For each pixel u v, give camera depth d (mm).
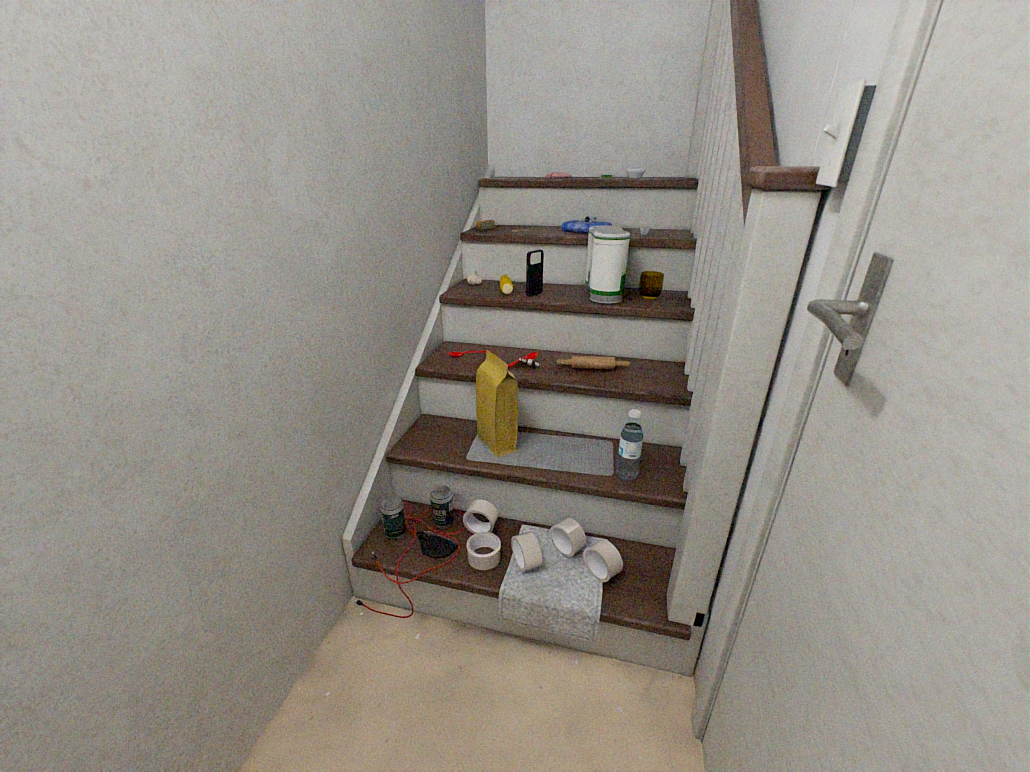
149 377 728
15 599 591
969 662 339
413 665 1219
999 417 337
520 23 1930
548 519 1406
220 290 836
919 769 376
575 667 1211
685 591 1069
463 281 1891
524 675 1193
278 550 1064
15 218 550
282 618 1105
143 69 669
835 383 598
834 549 553
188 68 734
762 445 855
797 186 677
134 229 682
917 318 445
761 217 713
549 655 1240
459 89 1774
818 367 649
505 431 1405
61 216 593
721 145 1323
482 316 1717
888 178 526
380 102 1265
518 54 1978
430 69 1527
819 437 627
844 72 677
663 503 1253
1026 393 317
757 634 775
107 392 670
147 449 737
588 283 1672
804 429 679
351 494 1343
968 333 377
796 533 666
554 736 1067
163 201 719
